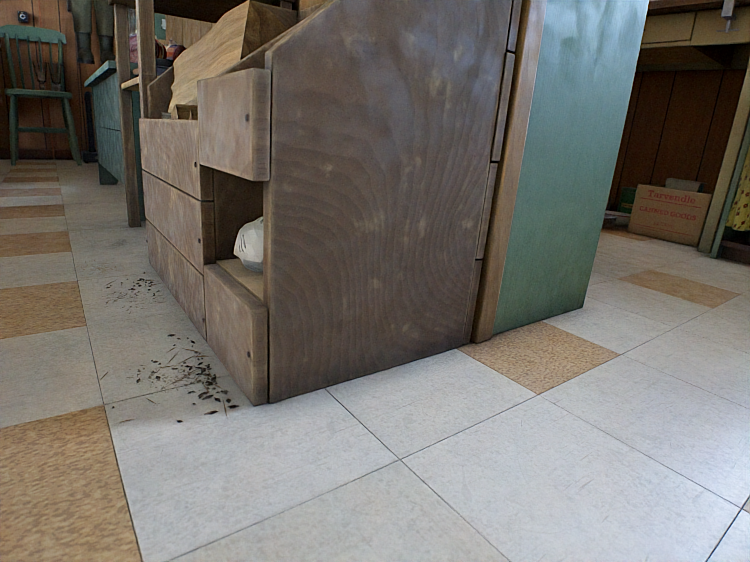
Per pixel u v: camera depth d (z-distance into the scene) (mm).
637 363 662
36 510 327
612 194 2299
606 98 716
